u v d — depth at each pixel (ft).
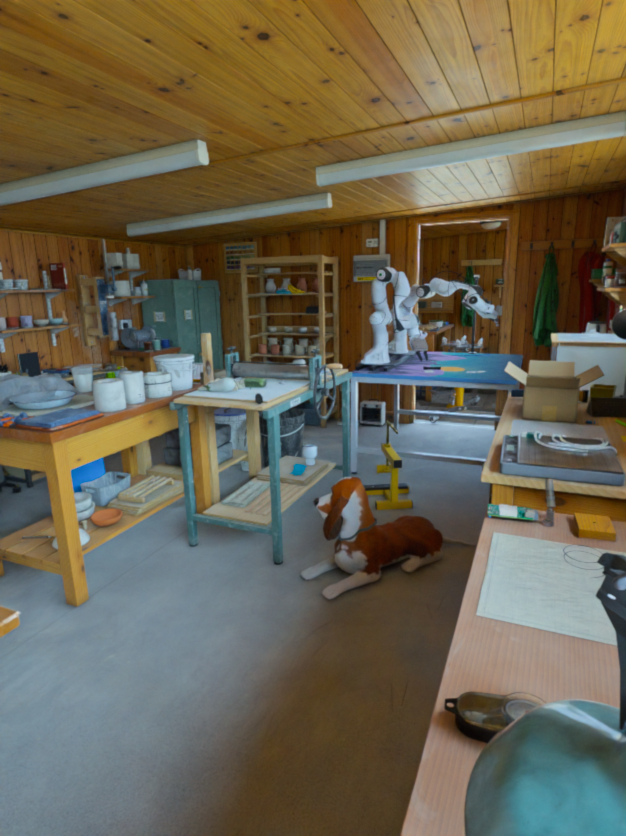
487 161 9.964
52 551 8.194
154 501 9.792
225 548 9.532
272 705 5.927
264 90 5.860
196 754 5.323
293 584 8.332
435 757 2.033
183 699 6.041
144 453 11.756
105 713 5.863
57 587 8.385
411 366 13.288
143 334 16.888
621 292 11.247
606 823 0.937
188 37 4.606
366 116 6.953
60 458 7.351
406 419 17.807
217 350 19.713
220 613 7.627
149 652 6.836
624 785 0.932
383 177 10.669
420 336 12.822
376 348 13.130
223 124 6.865
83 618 7.576
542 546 3.630
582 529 3.737
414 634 7.081
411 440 15.912
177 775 5.097
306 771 5.111
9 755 5.356
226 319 19.750
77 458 7.708
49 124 6.422
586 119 7.684
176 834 4.545
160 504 9.905
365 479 12.786
